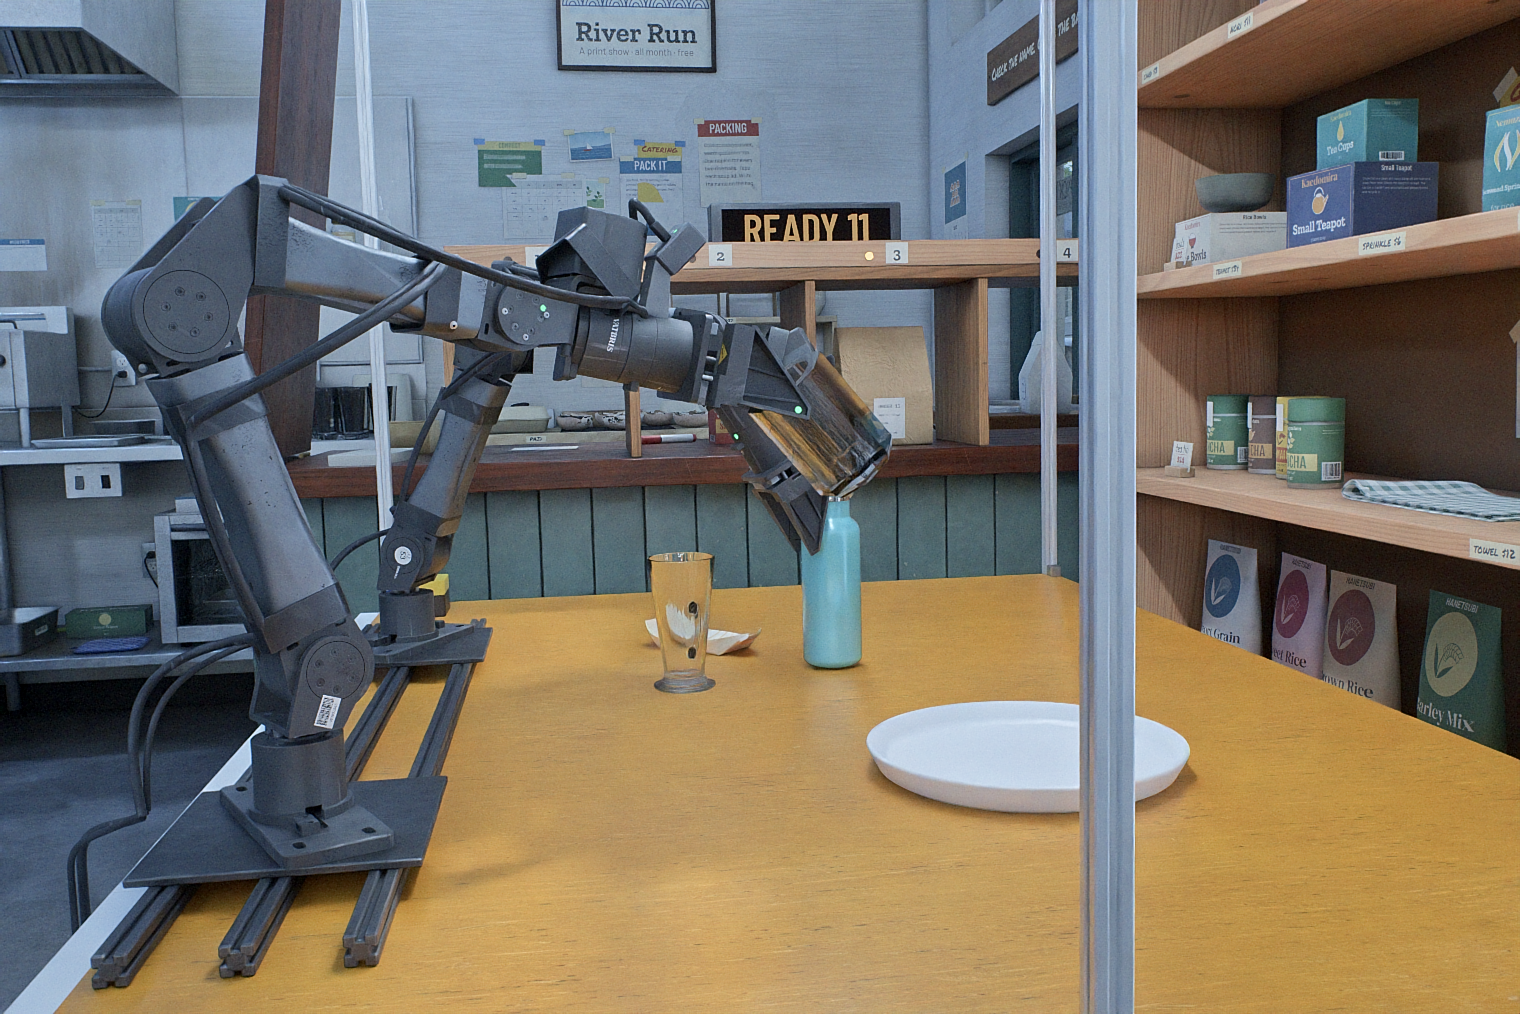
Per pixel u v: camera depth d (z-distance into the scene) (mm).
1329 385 2179
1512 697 1772
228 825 964
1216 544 2283
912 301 4681
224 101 4312
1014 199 4004
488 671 1577
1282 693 1378
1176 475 2101
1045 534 2193
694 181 4541
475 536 2327
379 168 4396
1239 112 2286
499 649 1704
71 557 4390
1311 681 1426
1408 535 1453
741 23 4512
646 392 4588
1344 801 1036
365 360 4448
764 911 852
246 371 892
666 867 932
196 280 862
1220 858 923
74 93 4241
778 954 788
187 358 861
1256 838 960
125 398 4359
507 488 2277
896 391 2462
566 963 783
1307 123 2215
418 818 969
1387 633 1800
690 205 4547
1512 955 763
